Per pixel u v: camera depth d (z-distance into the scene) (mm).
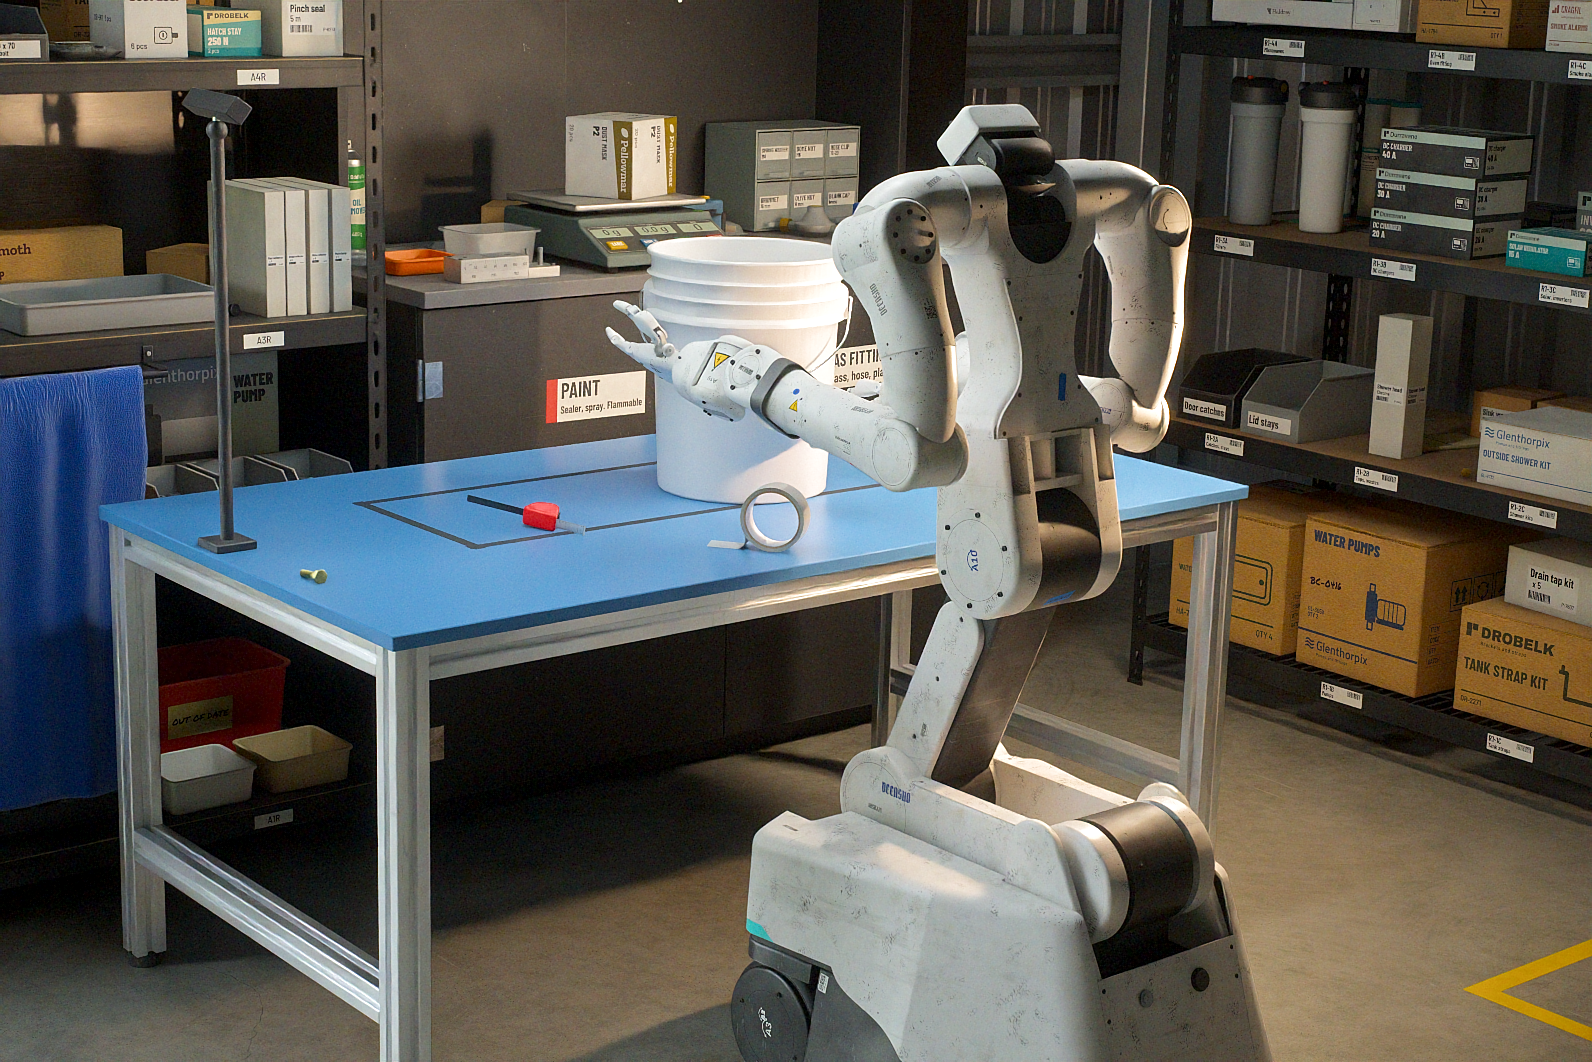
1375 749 5080
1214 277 6335
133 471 3911
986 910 3230
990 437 3250
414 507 3794
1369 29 4843
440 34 4783
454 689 4439
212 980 3851
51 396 3800
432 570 3442
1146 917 3261
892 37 5174
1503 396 5103
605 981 3886
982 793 3539
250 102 4639
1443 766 4989
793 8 5297
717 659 4805
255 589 3398
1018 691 3481
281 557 3487
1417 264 4768
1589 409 4980
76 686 3909
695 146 5208
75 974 3860
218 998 3789
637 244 4532
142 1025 3693
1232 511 4097
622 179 4621
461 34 4811
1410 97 5832
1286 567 5159
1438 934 4159
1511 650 4770
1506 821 4693
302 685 4746
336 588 3340
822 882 3374
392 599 3295
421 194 4824
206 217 4629
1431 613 4923
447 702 4435
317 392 4560
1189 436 5259
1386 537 4950
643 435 4353
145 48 3916
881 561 3620
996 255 3224
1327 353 5686
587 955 3980
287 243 4116
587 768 4739
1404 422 4944
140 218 4549
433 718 4423
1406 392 4930
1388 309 5944
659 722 4745
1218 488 4072
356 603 3272
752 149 5087
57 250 4149
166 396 4244
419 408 4298
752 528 3609
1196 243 5179
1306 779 4890
